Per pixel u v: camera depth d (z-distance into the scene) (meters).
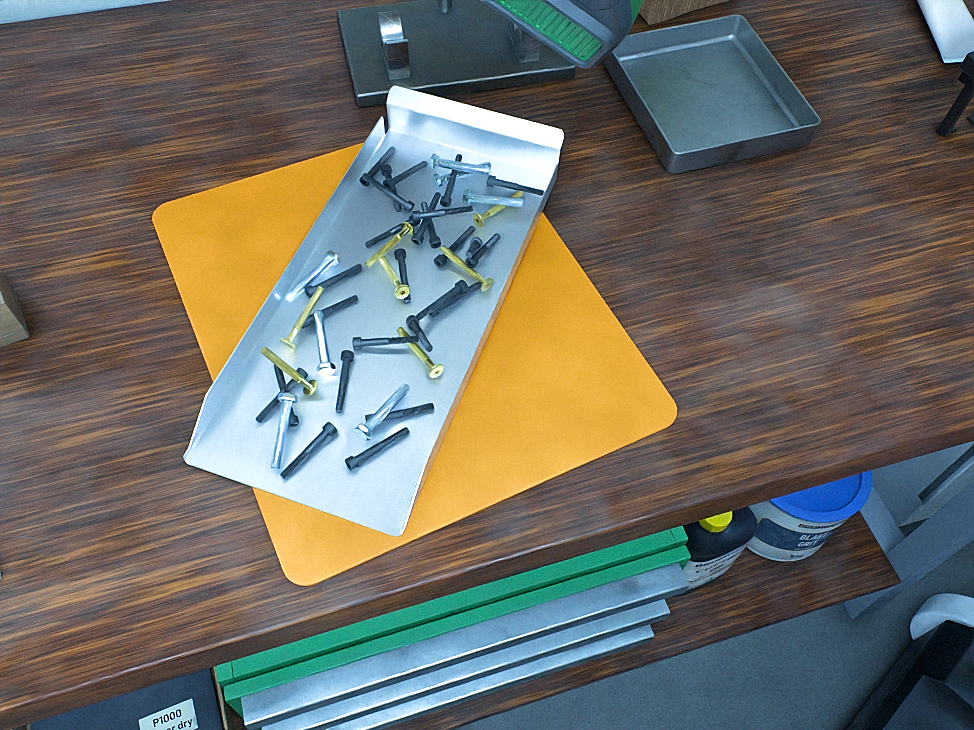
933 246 0.752
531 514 0.604
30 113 0.811
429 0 0.899
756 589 1.299
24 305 0.691
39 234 0.732
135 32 0.881
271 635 0.564
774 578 1.309
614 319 0.697
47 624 0.555
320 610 0.564
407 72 0.827
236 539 0.589
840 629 1.471
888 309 0.713
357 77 0.830
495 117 0.766
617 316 0.702
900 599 1.503
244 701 0.864
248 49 0.872
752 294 0.718
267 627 0.557
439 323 0.689
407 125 0.798
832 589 1.303
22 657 0.543
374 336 0.680
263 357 0.666
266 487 0.606
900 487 1.523
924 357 0.687
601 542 0.617
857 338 0.696
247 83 0.844
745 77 0.866
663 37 0.873
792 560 1.322
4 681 0.536
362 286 0.707
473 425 0.640
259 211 0.751
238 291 0.702
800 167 0.801
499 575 0.608
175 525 0.593
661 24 0.913
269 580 0.574
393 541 0.589
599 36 0.524
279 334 0.678
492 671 0.990
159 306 0.694
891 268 0.737
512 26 0.851
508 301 0.704
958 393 0.670
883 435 0.647
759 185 0.787
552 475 0.619
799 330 0.699
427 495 0.608
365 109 0.829
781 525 1.231
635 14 0.528
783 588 1.301
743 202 0.775
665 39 0.876
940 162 0.809
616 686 1.409
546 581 0.927
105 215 0.745
